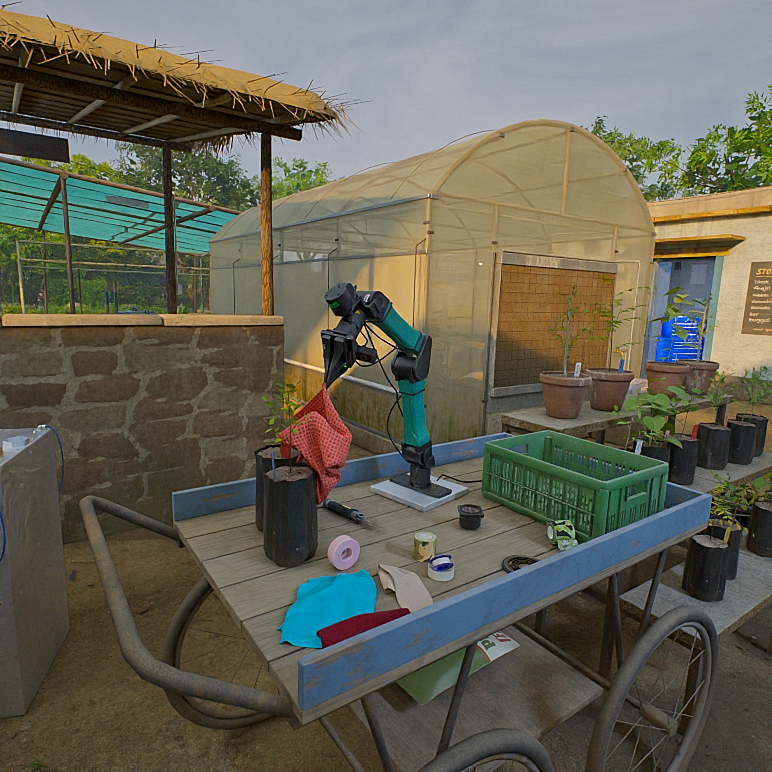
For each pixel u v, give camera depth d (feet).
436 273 12.644
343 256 15.420
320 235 16.521
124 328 9.036
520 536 4.332
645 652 3.961
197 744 5.195
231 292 23.653
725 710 5.822
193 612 4.835
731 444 8.003
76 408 8.818
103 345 8.887
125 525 9.543
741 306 24.386
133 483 9.511
